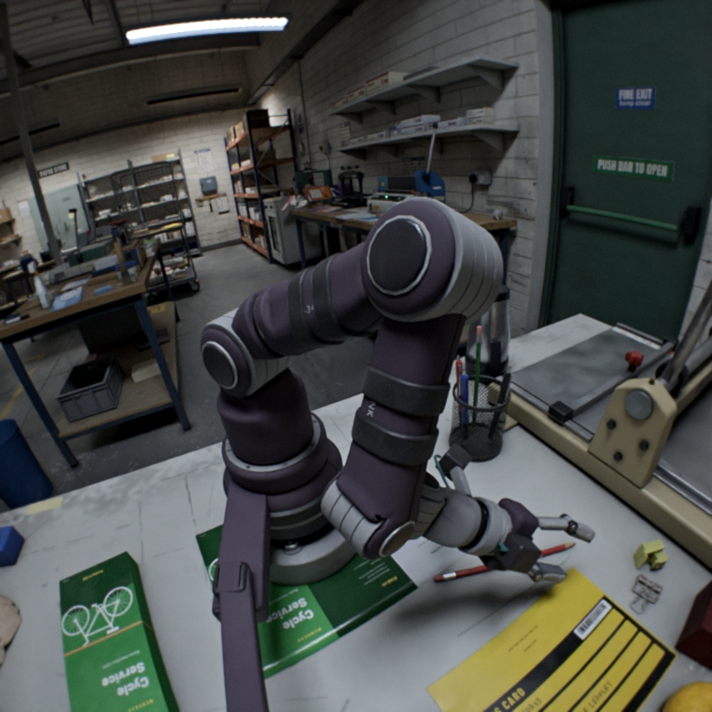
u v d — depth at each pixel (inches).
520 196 71.36
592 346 26.20
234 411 12.34
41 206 120.91
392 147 103.64
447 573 14.24
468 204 86.68
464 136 78.86
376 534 7.30
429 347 6.63
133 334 102.94
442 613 12.97
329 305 8.05
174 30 94.99
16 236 195.56
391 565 15.19
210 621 13.26
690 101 37.97
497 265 6.63
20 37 103.90
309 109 150.87
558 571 11.67
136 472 21.55
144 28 85.68
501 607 12.77
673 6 32.07
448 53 71.50
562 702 9.12
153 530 17.55
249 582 9.44
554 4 48.06
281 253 180.09
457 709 9.70
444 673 10.90
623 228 58.33
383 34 88.02
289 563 13.79
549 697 9.39
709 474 14.04
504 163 71.70
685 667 8.67
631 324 63.10
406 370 6.83
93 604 12.55
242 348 10.83
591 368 23.59
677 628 10.03
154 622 13.09
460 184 86.55
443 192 75.42
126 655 10.77
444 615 12.89
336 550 14.37
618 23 41.30
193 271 177.95
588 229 65.47
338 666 11.54
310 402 81.86
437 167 91.84
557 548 14.33
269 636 12.68
